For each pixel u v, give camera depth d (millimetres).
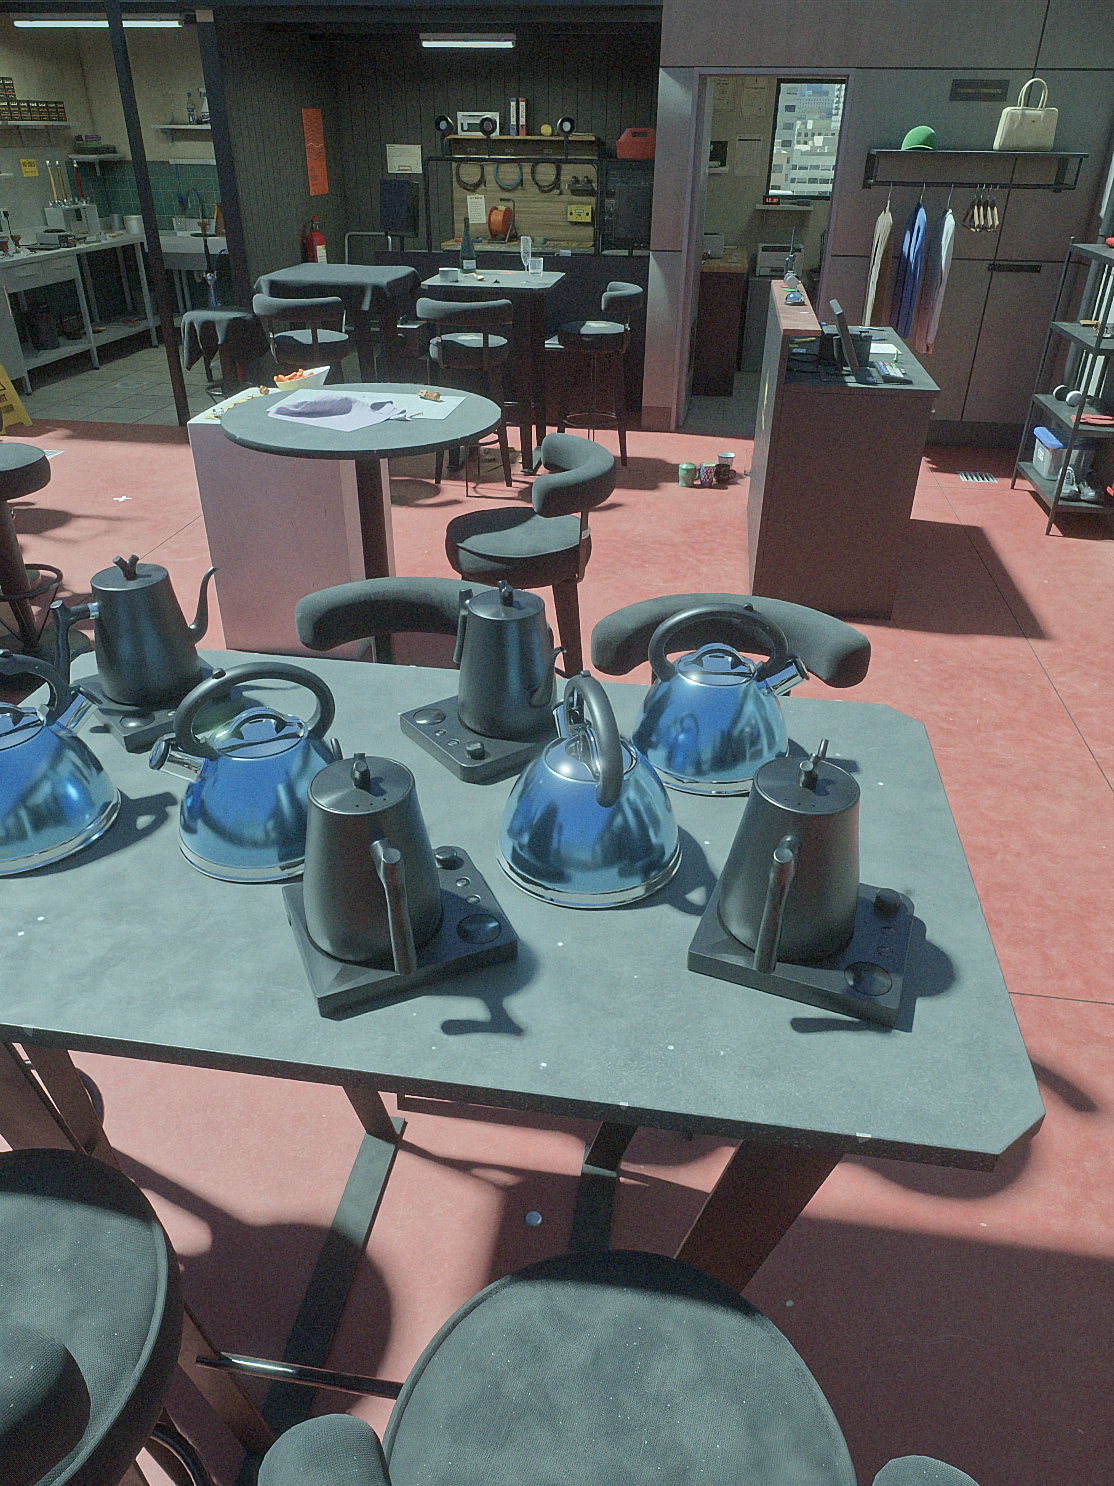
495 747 1341
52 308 8571
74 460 6090
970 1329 1731
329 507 3573
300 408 2918
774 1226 1087
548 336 6984
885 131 5793
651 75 8110
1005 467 6190
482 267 6980
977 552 4935
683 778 1295
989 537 5117
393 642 3368
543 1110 904
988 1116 879
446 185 8730
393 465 6077
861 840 1218
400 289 5716
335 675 1567
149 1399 931
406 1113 2096
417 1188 1948
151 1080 2160
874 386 3800
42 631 3882
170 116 8779
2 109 7562
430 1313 1744
